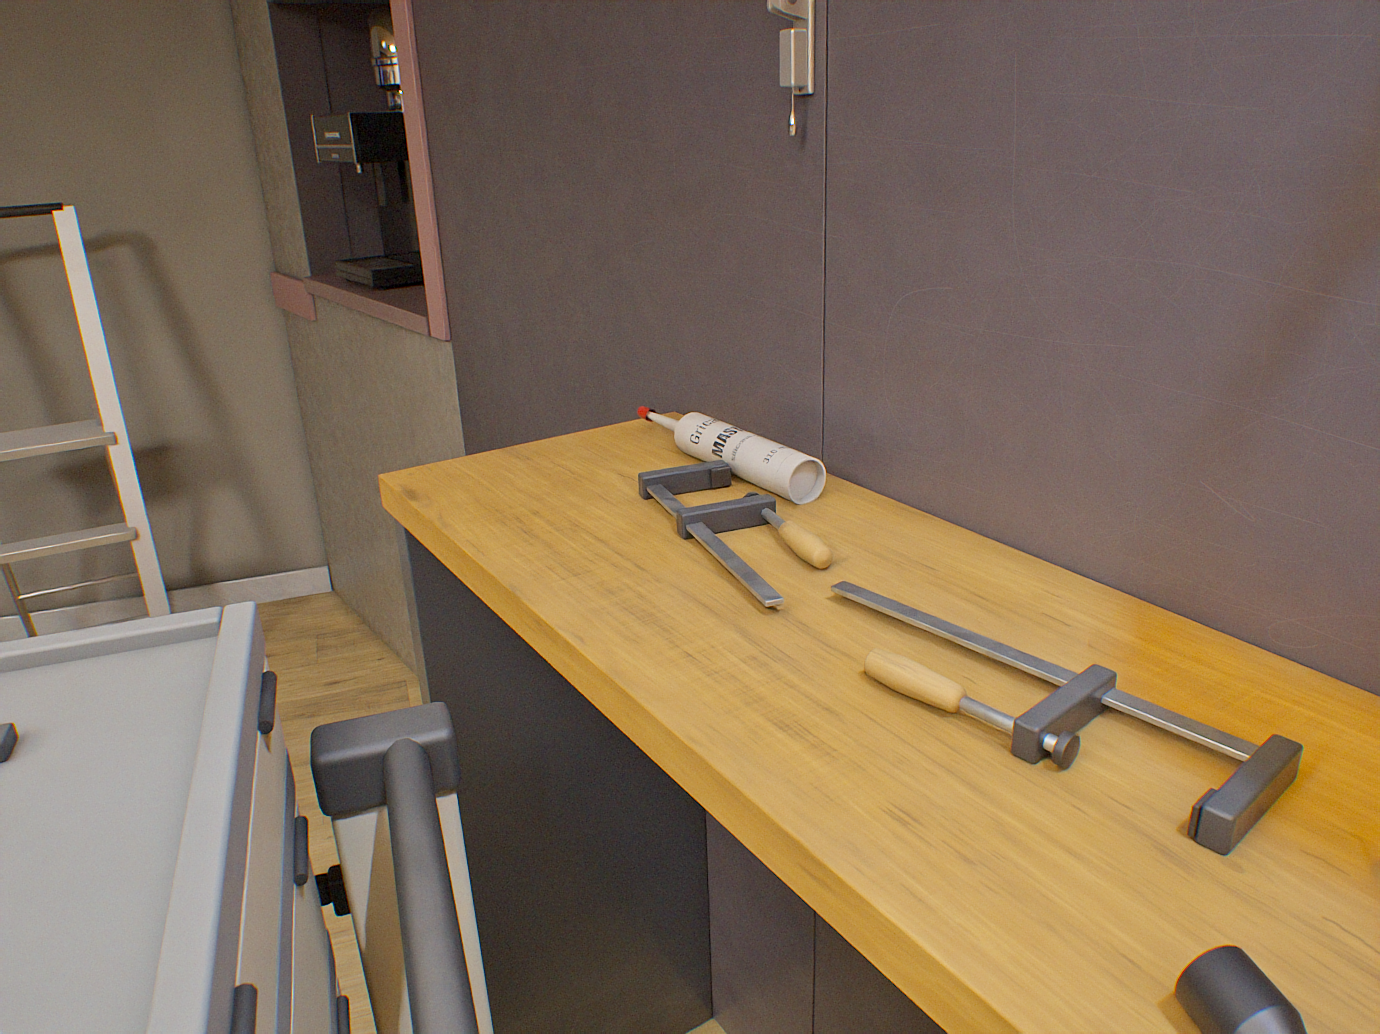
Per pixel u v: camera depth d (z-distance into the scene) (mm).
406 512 1083
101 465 2980
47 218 2723
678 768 661
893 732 645
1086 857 531
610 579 871
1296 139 628
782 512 1001
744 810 598
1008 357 862
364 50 2618
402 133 2318
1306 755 604
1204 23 659
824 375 1075
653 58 1205
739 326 1184
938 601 812
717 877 1571
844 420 1064
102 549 3061
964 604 805
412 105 1875
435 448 2252
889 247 951
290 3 2479
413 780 631
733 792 604
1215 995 409
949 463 950
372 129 2276
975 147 840
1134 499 789
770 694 692
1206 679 688
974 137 838
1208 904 496
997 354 872
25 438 2558
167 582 3158
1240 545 723
